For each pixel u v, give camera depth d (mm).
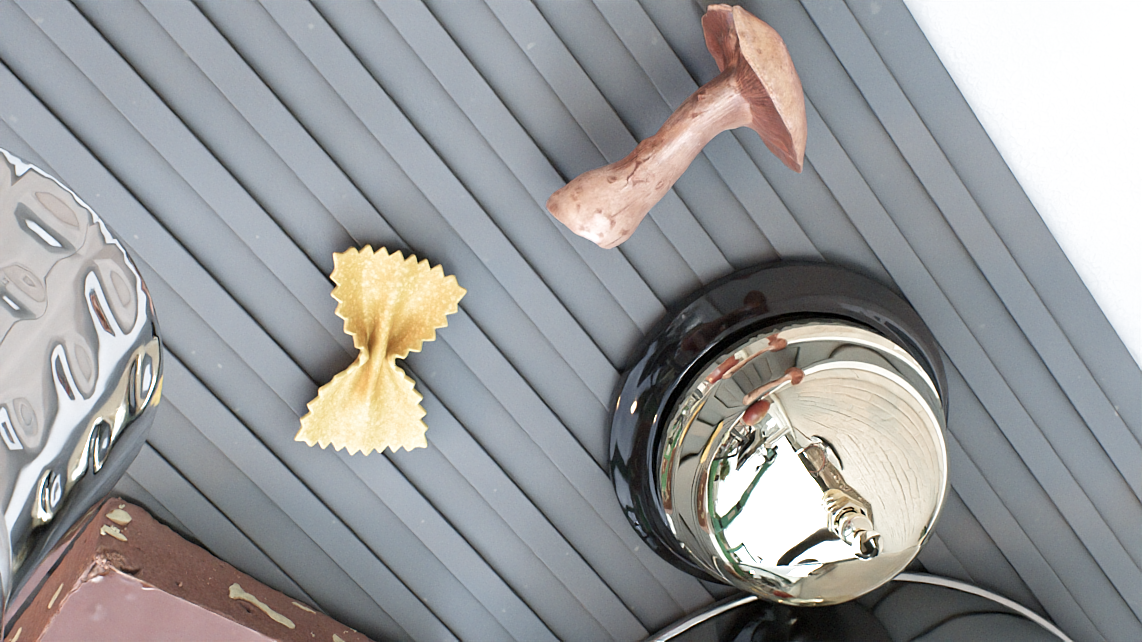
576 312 365
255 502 365
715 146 355
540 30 337
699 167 358
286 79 331
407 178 344
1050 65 370
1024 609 417
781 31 350
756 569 348
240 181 337
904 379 349
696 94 331
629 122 350
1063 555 420
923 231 376
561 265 359
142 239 335
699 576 390
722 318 360
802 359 345
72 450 127
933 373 380
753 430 339
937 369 381
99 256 137
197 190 334
